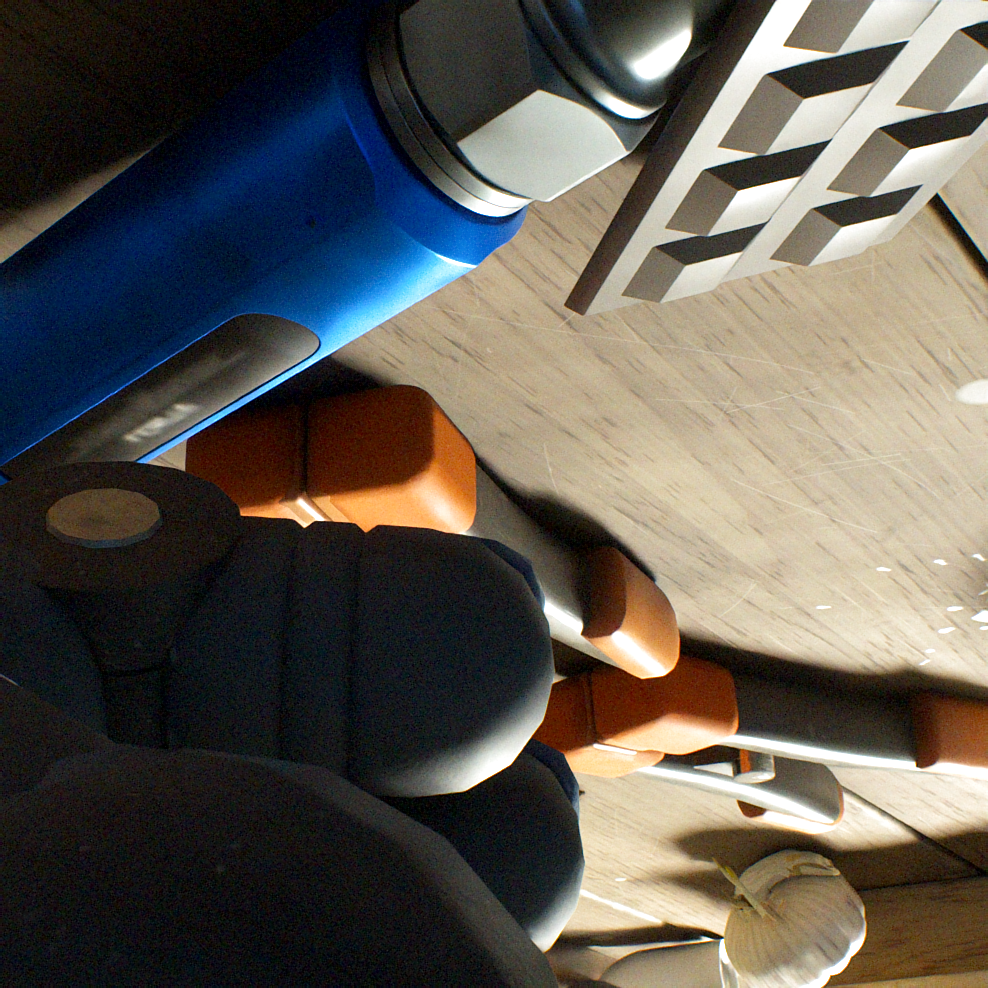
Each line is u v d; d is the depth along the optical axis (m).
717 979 0.931
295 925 0.059
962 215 0.348
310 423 0.407
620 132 0.260
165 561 0.133
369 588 0.133
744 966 0.777
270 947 0.058
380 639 0.131
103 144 0.328
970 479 0.454
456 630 0.132
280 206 0.278
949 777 0.691
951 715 0.594
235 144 0.282
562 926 0.153
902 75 0.266
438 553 0.136
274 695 0.133
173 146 0.296
